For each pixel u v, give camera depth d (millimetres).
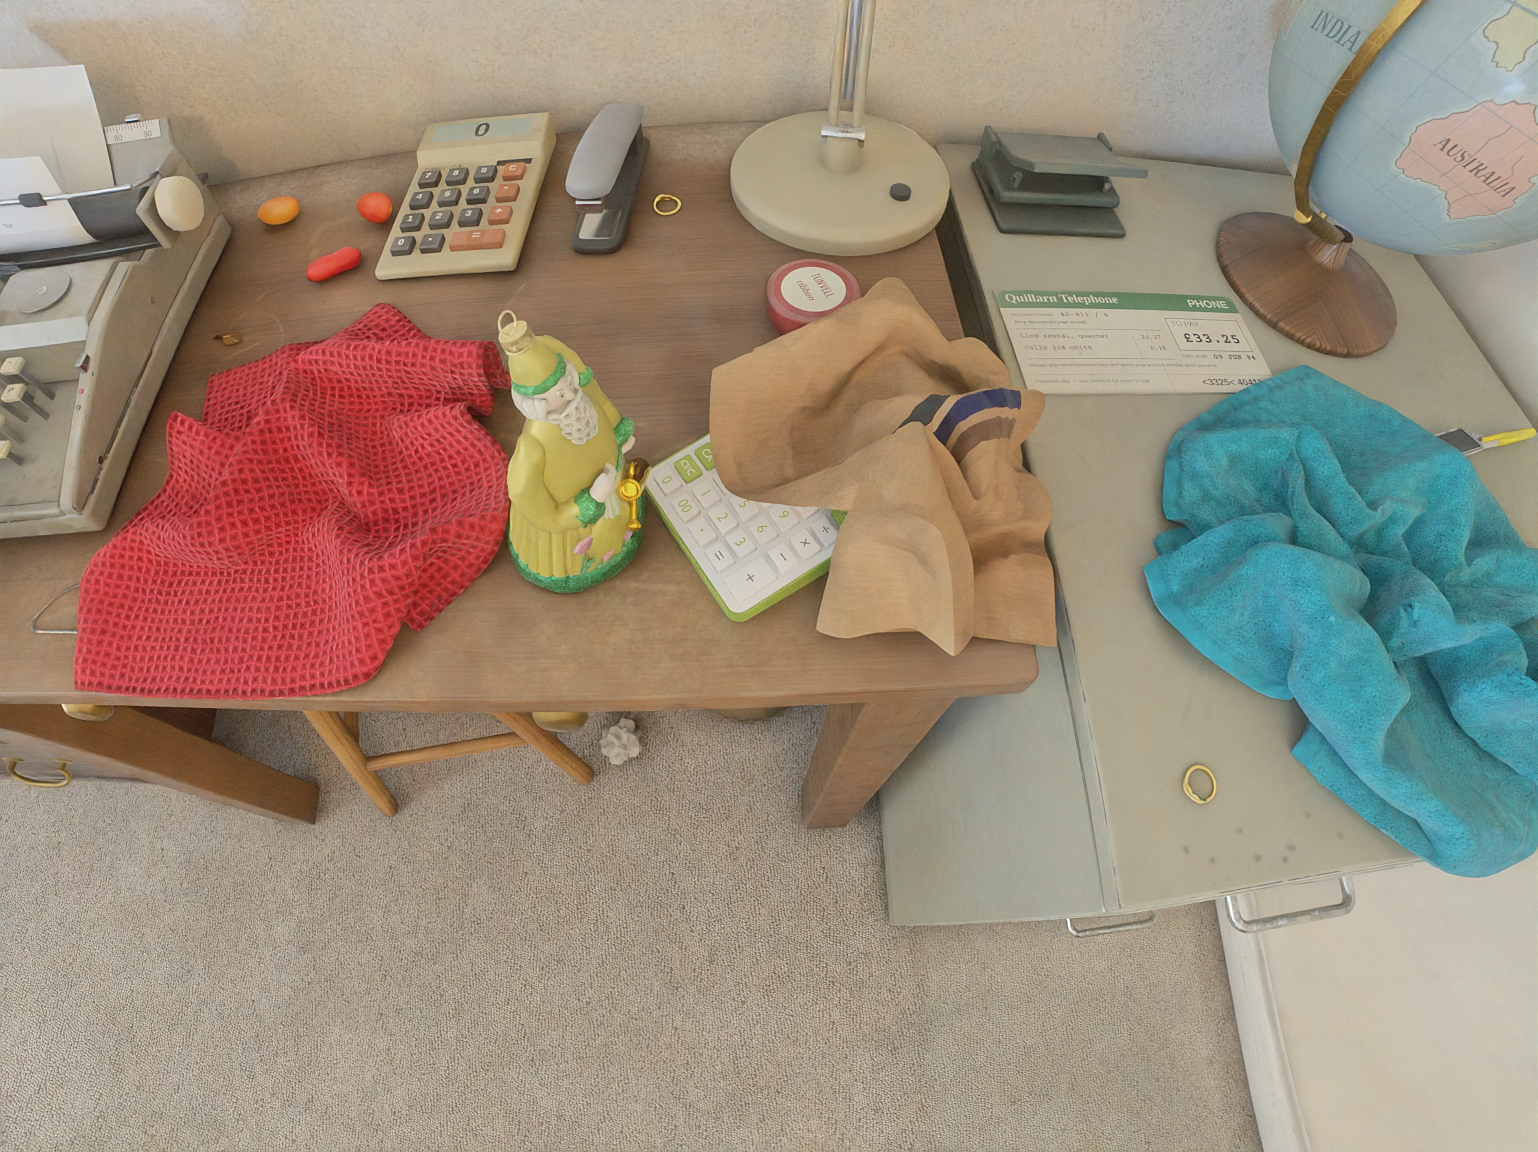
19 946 920
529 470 311
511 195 525
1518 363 529
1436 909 611
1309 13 379
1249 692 393
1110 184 551
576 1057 891
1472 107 325
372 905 974
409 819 1034
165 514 423
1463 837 321
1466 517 396
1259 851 352
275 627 388
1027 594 396
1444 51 322
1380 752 334
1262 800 365
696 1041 904
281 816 954
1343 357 515
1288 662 391
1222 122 605
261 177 594
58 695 370
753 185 530
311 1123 833
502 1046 894
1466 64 318
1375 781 336
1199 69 560
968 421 360
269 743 1079
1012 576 400
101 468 410
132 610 389
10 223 423
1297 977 795
